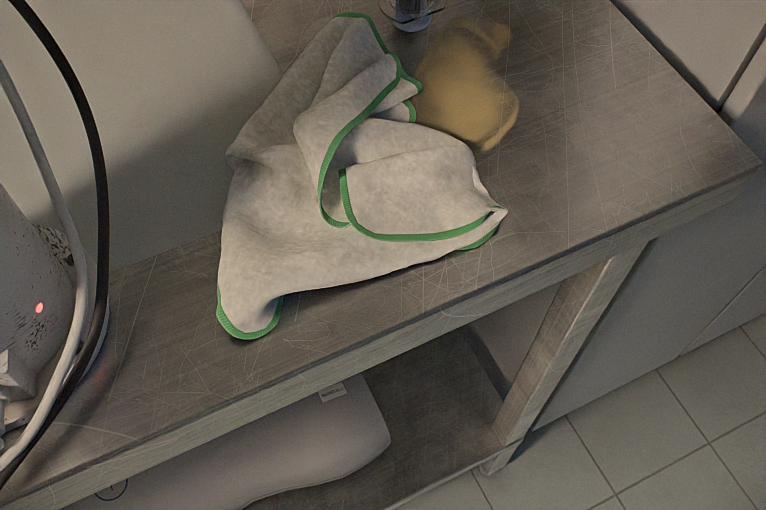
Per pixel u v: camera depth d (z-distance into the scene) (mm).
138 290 407
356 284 412
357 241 409
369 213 418
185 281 411
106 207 382
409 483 1023
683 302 911
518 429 992
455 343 1134
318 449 943
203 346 391
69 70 356
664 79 498
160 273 413
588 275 629
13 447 341
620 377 1134
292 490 1015
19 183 443
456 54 505
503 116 478
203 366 385
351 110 442
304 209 436
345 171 431
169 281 411
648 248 675
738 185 474
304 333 396
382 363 1114
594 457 1247
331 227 428
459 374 1107
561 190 448
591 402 1298
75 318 354
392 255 413
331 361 396
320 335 396
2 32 509
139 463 387
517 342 1058
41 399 363
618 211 441
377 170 431
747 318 1238
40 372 370
